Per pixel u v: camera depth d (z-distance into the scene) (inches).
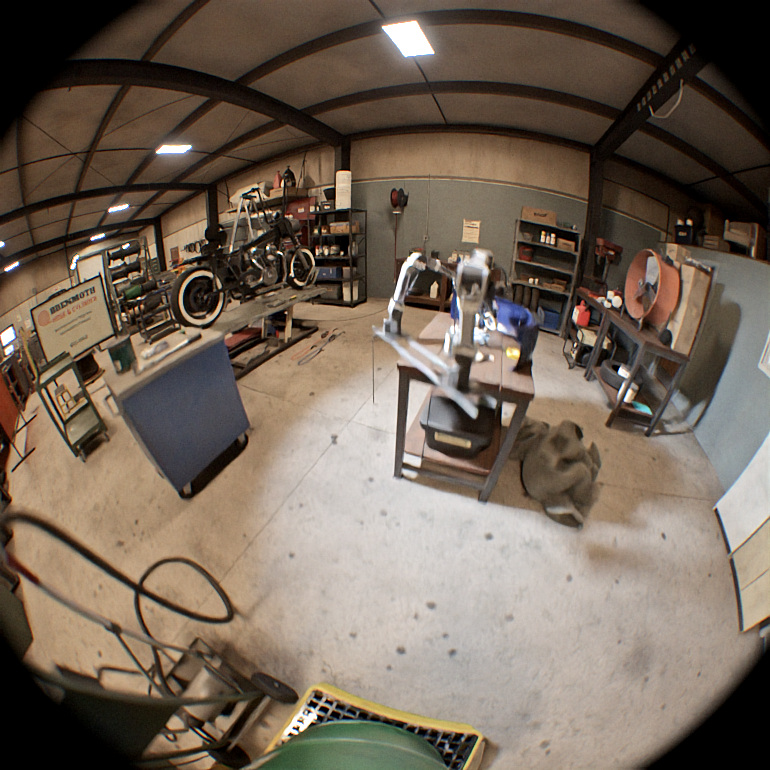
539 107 71.33
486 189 136.76
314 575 40.42
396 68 61.60
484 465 54.43
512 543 45.70
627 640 19.45
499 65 47.37
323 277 179.30
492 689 20.56
